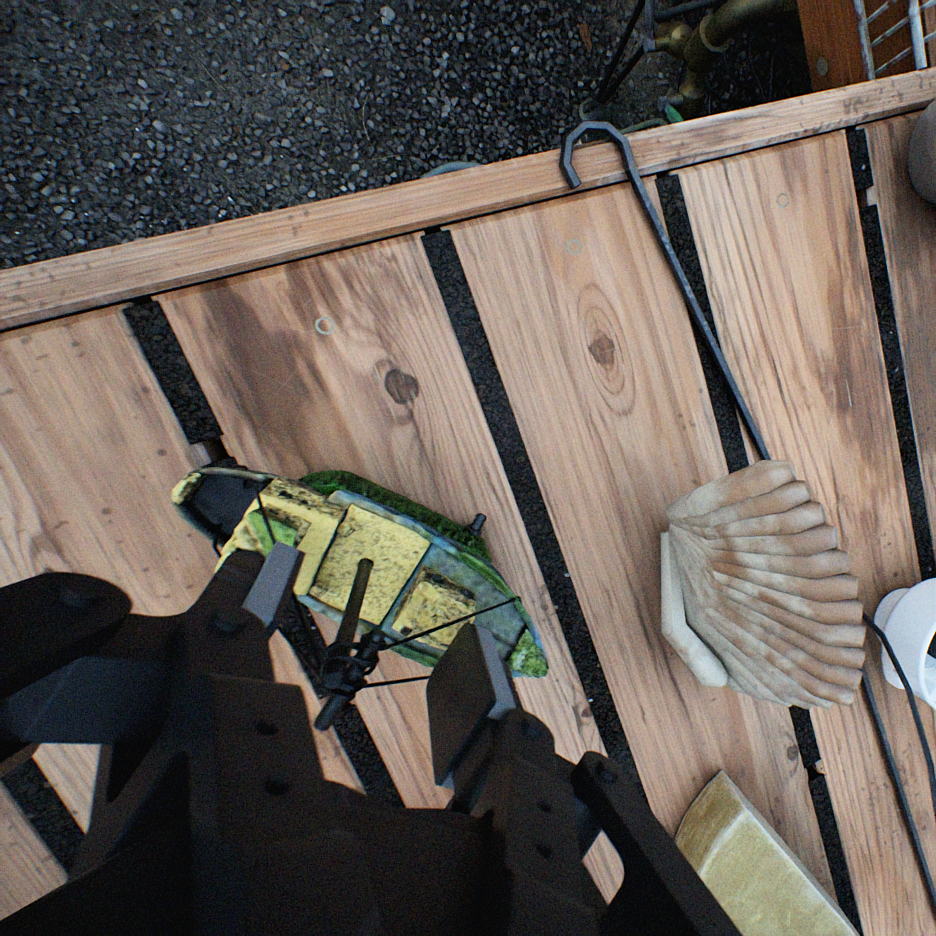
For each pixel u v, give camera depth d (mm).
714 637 224
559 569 235
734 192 234
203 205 830
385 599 181
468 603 173
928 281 272
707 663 226
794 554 182
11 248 774
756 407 253
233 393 188
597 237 219
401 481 210
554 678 242
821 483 271
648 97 1010
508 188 206
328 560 174
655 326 232
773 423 257
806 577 183
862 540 284
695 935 89
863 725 304
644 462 240
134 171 803
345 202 190
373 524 176
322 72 851
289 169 854
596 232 219
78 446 178
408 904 65
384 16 864
